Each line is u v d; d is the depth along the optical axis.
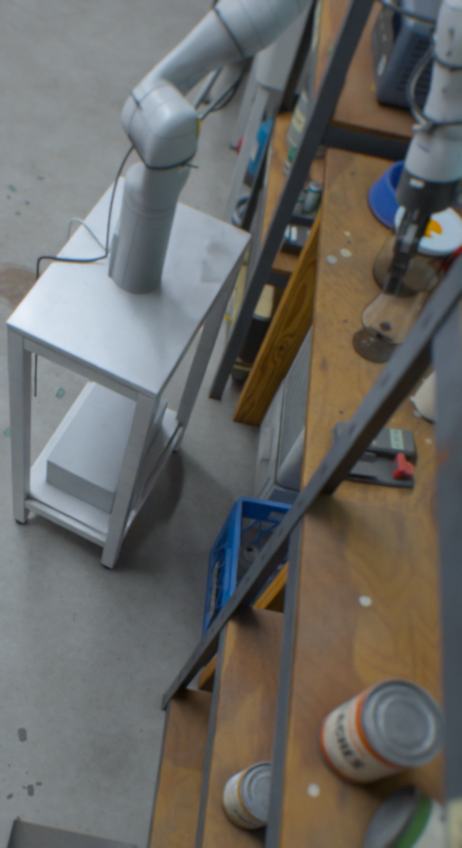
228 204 2.290
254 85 2.423
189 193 2.517
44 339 1.238
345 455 0.738
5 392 2.078
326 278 1.244
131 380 1.219
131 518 1.788
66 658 1.759
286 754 0.733
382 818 0.693
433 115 0.884
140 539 1.918
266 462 1.870
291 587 0.841
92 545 1.897
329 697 0.754
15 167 2.485
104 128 2.620
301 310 1.702
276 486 1.734
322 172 1.861
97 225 1.368
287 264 1.705
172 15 2.969
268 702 1.119
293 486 1.711
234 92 1.086
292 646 0.789
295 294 1.664
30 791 1.619
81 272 1.313
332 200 1.333
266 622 1.176
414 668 0.778
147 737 1.697
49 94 2.671
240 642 1.157
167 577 1.879
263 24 0.980
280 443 1.756
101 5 2.948
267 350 1.836
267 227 1.752
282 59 1.884
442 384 0.545
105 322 1.268
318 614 0.794
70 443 1.727
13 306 2.218
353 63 1.457
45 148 2.542
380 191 1.306
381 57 1.385
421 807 0.641
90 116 2.641
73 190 2.465
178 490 1.995
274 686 1.131
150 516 1.951
